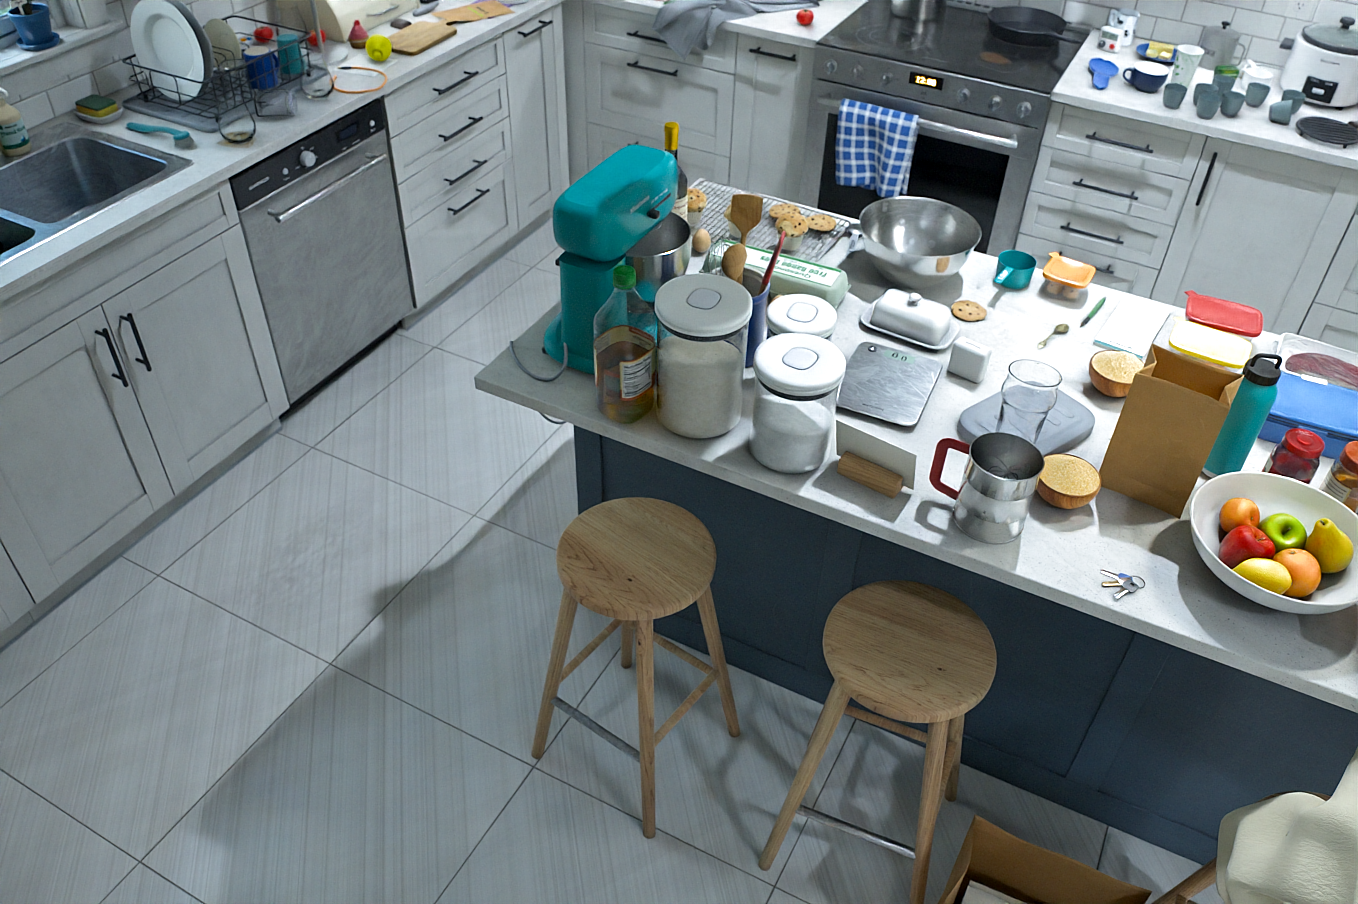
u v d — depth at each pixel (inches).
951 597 78.25
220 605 108.65
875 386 78.87
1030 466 67.65
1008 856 78.02
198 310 109.18
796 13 142.01
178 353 108.65
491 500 121.53
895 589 78.75
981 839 78.68
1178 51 124.82
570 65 155.58
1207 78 129.48
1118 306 88.87
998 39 137.01
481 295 153.45
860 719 100.15
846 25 139.07
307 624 107.14
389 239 132.87
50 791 92.04
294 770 94.57
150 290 102.56
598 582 78.53
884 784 95.22
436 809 92.14
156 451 109.82
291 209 113.22
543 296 153.63
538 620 108.43
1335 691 59.76
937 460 68.96
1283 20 130.34
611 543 81.64
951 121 131.35
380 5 133.76
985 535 67.55
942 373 81.53
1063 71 129.36
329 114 114.64
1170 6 135.50
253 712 99.01
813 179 145.15
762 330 80.26
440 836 90.24
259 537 116.07
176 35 109.34
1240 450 71.00
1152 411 67.36
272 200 113.27
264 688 101.09
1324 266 122.52
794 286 86.17
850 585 90.14
